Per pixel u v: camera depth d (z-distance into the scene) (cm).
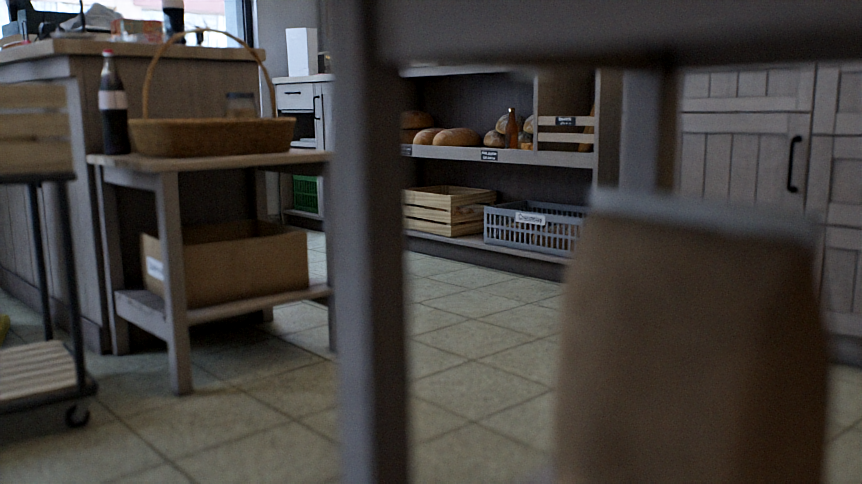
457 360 216.2
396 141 69.7
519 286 302.7
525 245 319.0
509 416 177.1
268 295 213.1
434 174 404.6
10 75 254.3
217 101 238.7
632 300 70.3
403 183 70.9
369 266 69.4
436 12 60.1
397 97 69.1
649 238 72.2
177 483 147.9
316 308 273.5
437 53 60.6
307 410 182.1
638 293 70.1
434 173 404.5
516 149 313.6
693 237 68.7
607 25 48.4
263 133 209.5
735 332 61.6
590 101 322.9
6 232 297.7
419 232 368.5
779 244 62.3
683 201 70.5
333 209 71.8
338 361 74.7
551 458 156.1
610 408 71.3
